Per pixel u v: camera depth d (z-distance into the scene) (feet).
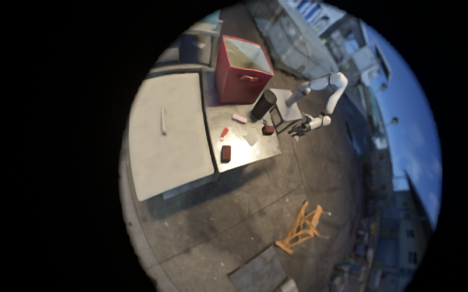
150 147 1.066
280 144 6.461
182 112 1.442
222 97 1.656
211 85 1.711
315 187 8.276
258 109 2.068
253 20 5.944
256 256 4.475
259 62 1.738
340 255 10.875
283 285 4.795
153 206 2.330
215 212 3.863
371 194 25.345
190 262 2.833
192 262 2.883
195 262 2.959
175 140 1.373
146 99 0.922
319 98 11.347
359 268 11.287
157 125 1.137
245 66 1.921
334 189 10.506
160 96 1.114
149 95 0.952
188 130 1.529
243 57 1.651
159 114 1.145
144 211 2.056
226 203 4.202
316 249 7.726
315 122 2.382
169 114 1.277
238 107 2.099
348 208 13.118
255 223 4.912
